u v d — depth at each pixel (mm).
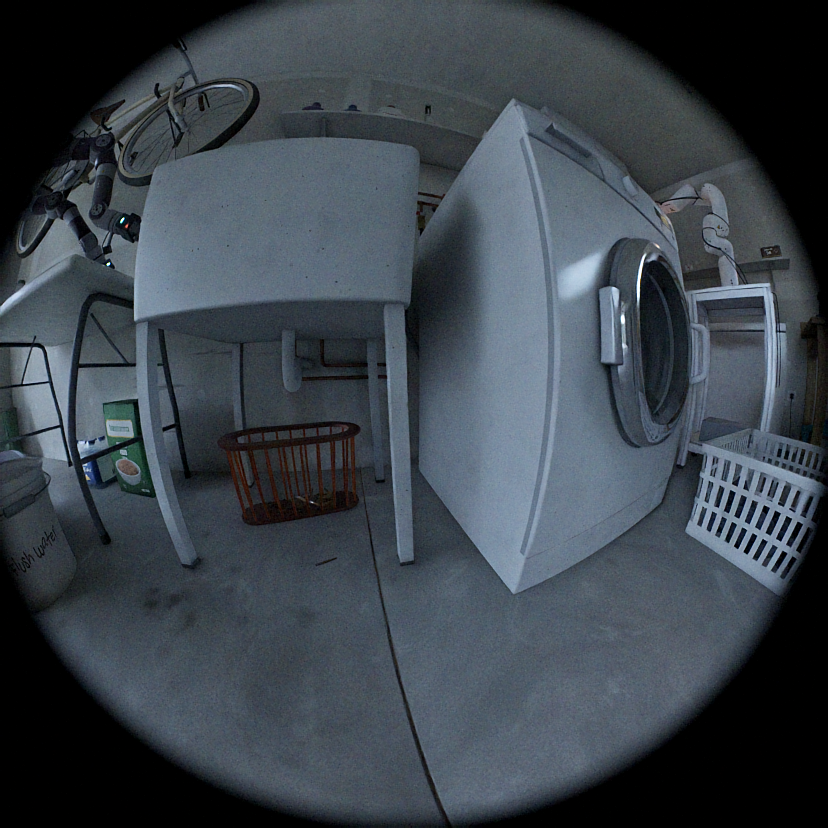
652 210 312
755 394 517
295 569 419
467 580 403
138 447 525
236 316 367
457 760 82
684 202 453
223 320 378
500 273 372
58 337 399
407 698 177
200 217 248
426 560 471
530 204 264
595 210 264
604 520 377
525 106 204
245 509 603
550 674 176
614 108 514
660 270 290
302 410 920
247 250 287
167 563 328
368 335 730
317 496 729
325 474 928
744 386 594
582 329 278
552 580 363
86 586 148
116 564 249
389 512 672
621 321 261
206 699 106
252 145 233
